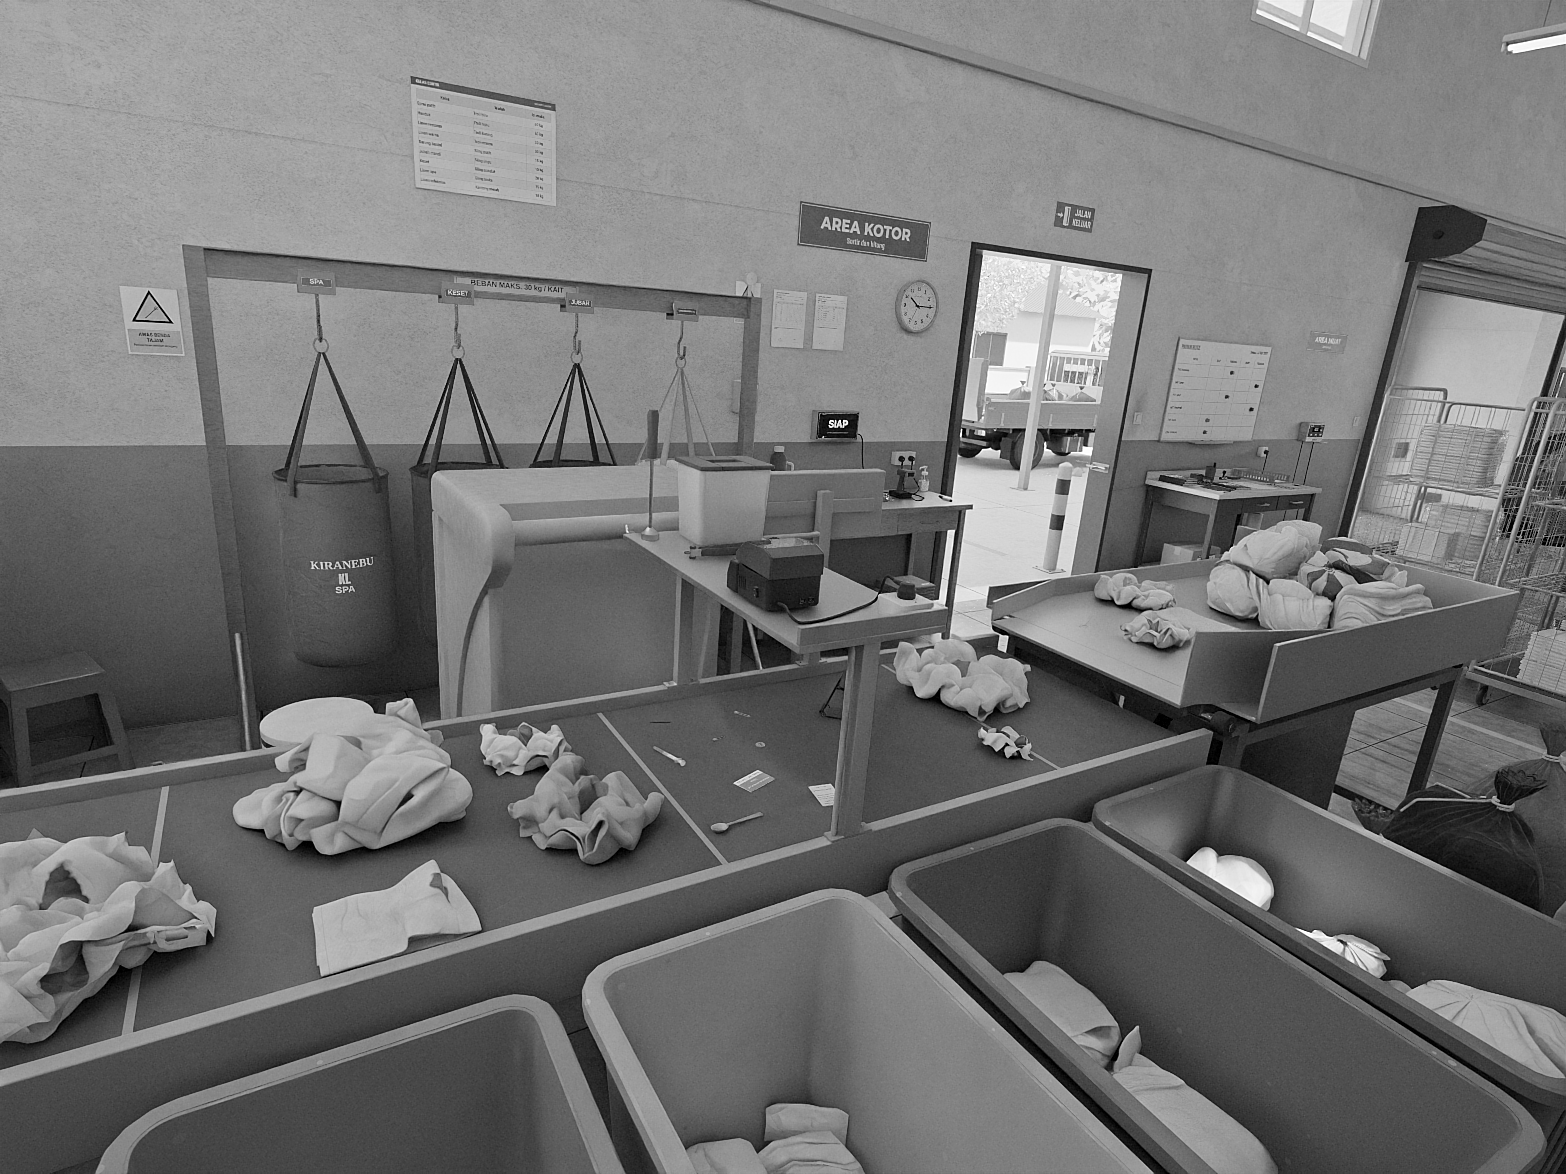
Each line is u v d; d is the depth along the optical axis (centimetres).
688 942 147.2
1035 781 200.1
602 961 149.3
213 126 324.2
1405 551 527.3
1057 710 247.7
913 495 524.4
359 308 365.1
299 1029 124.6
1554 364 980.7
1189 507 639.2
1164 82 562.0
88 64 302.2
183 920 133.3
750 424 418.7
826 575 196.3
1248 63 596.8
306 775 158.7
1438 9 689.9
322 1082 118.6
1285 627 294.7
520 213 386.8
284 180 339.7
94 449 332.9
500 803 181.0
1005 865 185.4
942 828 186.3
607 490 265.1
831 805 189.4
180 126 319.3
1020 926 192.7
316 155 342.8
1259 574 314.6
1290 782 266.6
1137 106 550.6
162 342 333.9
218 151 326.9
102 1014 121.9
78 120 304.9
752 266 450.8
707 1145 156.2
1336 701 266.8
